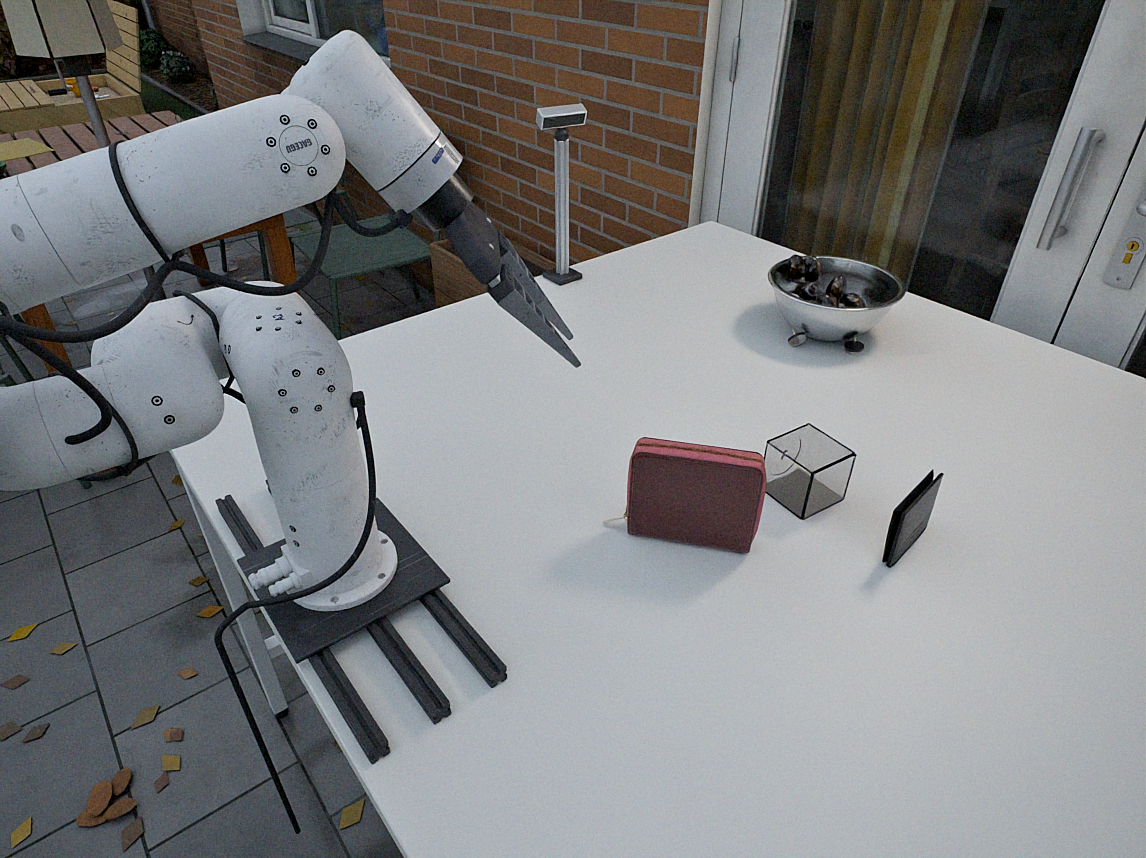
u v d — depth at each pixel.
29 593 1.946
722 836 0.625
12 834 1.438
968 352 1.280
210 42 4.686
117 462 0.616
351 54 0.569
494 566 0.882
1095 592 0.838
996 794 0.652
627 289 1.502
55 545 2.091
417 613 0.825
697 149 1.865
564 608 0.829
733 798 0.652
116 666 1.756
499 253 0.665
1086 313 1.330
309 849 1.411
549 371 1.245
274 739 1.598
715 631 0.800
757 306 1.433
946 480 1.001
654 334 1.346
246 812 1.470
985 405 1.147
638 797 0.653
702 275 1.554
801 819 0.636
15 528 2.151
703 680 0.750
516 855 0.615
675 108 1.864
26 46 2.220
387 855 1.400
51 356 0.495
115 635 1.831
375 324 3.162
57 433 0.575
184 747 1.585
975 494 0.977
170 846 1.419
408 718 0.719
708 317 1.398
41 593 1.946
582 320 1.394
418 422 1.128
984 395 1.169
